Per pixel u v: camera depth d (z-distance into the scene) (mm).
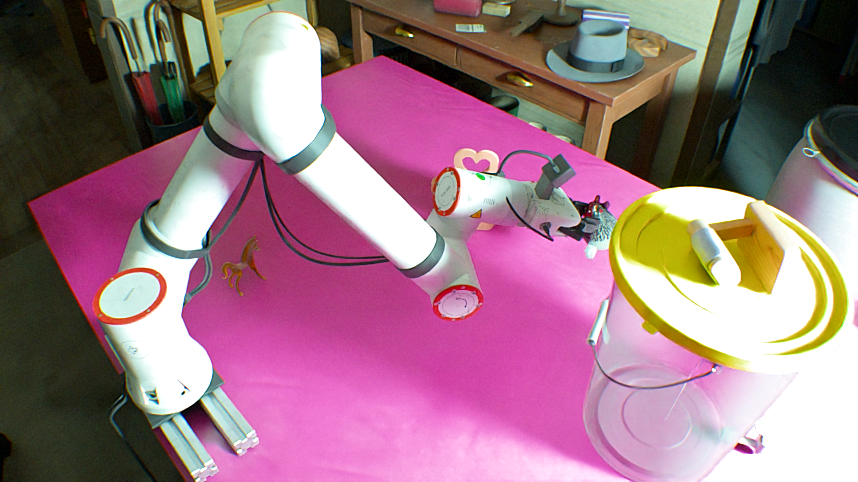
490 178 924
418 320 1125
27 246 2306
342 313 1136
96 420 1688
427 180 1480
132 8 2087
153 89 2197
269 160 1546
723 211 802
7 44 4187
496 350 1071
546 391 1002
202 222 879
